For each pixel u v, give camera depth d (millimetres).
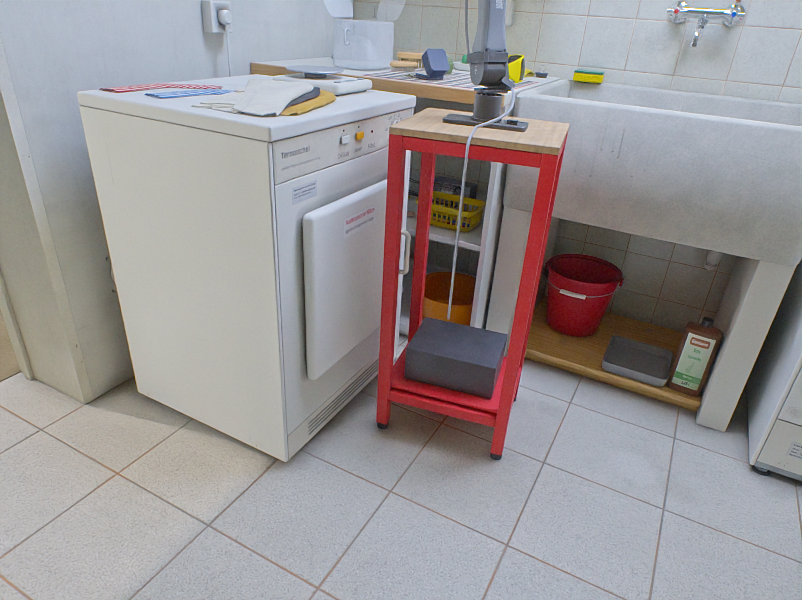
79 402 1604
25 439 1464
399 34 2152
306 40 2009
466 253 2391
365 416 1622
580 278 2095
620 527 1320
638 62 1810
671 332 2058
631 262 2074
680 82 1777
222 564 1174
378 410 1549
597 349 1923
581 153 1481
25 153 1272
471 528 1294
